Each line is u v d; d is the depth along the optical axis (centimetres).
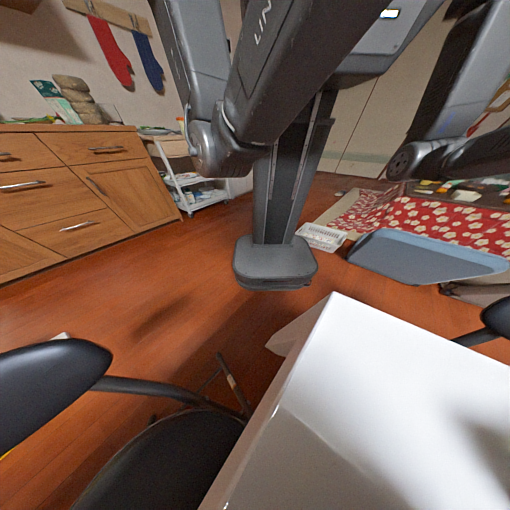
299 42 9.2
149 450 21.6
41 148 68.5
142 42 91.1
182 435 22.7
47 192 76.8
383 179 277.7
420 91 194.3
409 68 186.8
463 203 109.8
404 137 229.1
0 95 72.6
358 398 10.0
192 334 69.4
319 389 10.3
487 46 20.2
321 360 11.6
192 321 74.0
